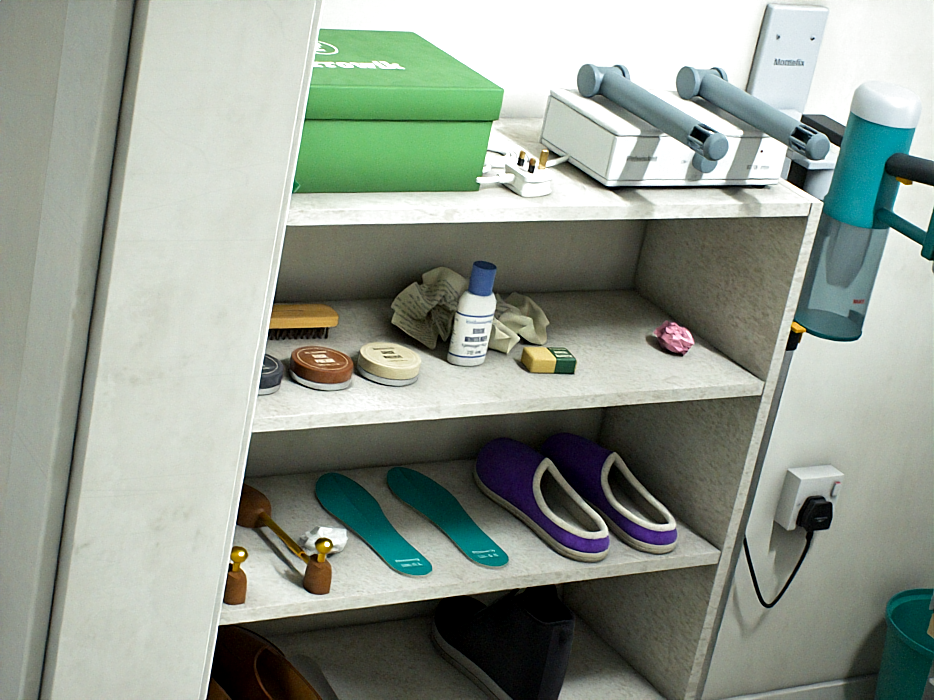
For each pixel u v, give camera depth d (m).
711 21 2.925
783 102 3.027
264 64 1.232
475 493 2.916
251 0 1.211
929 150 3.233
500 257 2.905
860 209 2.856
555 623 2.821
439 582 2.673
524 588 3.174
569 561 2.789
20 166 1.342
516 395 2.620
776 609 3.475
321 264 2.763
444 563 2.720
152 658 1.362
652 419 3.010
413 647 3.003
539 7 2.773
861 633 3.608
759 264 2.811
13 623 1.343
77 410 1.279
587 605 3.154
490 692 2.914
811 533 3.367
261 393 2.478
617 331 2.876
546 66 2.816
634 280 3.042
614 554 2.831
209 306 1.279
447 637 2.977
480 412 2.588
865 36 3.077
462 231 2.855
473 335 2.656
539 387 2.656
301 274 2.753
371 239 2.786
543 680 2.844
